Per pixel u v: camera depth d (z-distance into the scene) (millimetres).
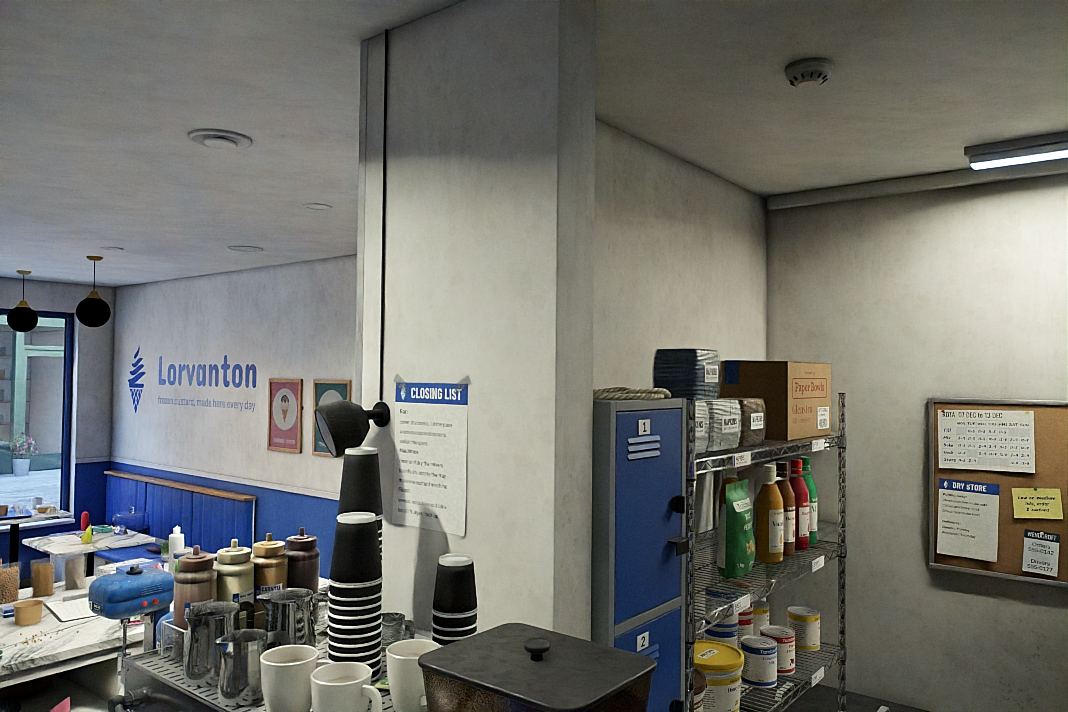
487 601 1489
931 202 2906
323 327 5173
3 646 2650
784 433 2333
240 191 3268
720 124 2332
